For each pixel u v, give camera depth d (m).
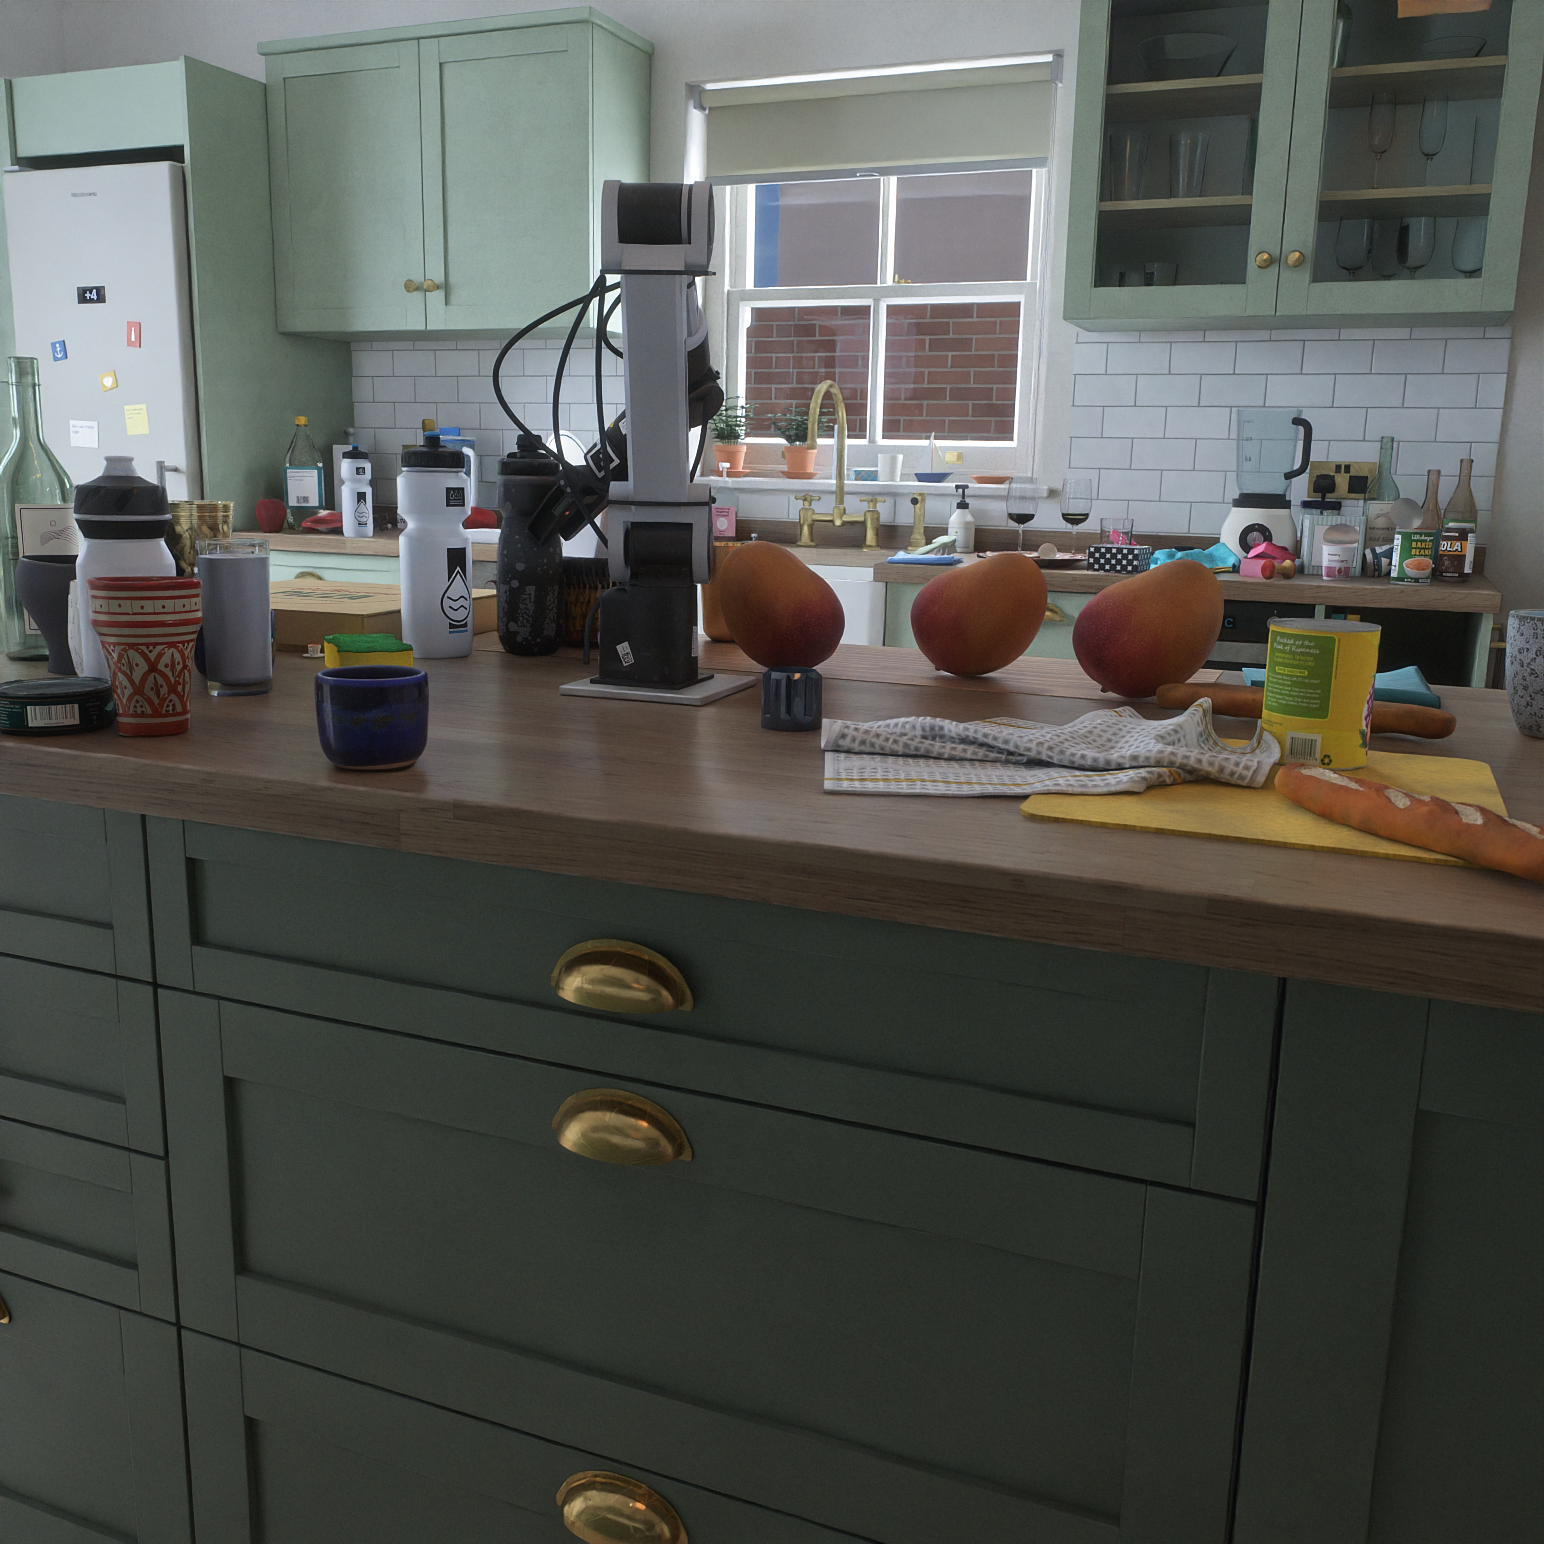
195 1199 1.125
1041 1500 0.896
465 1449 1.065
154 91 3.771
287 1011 1.059
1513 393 3.224
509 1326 1.038
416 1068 1.018
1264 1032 0.786
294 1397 1.123
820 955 0.890
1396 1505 0.814
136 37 4.462
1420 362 3.276
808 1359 0.946
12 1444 1.280
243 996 1.068
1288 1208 0.799
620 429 1.491
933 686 1.422
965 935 0.843
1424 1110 0.770
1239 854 0.821
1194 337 3.449
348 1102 1.048
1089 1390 0.873
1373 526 3.247
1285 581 2.922
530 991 0.978
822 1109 0.900
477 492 4.066
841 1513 0.948
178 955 1.086
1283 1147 0.794
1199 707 1.079
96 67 4.540
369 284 3.928
